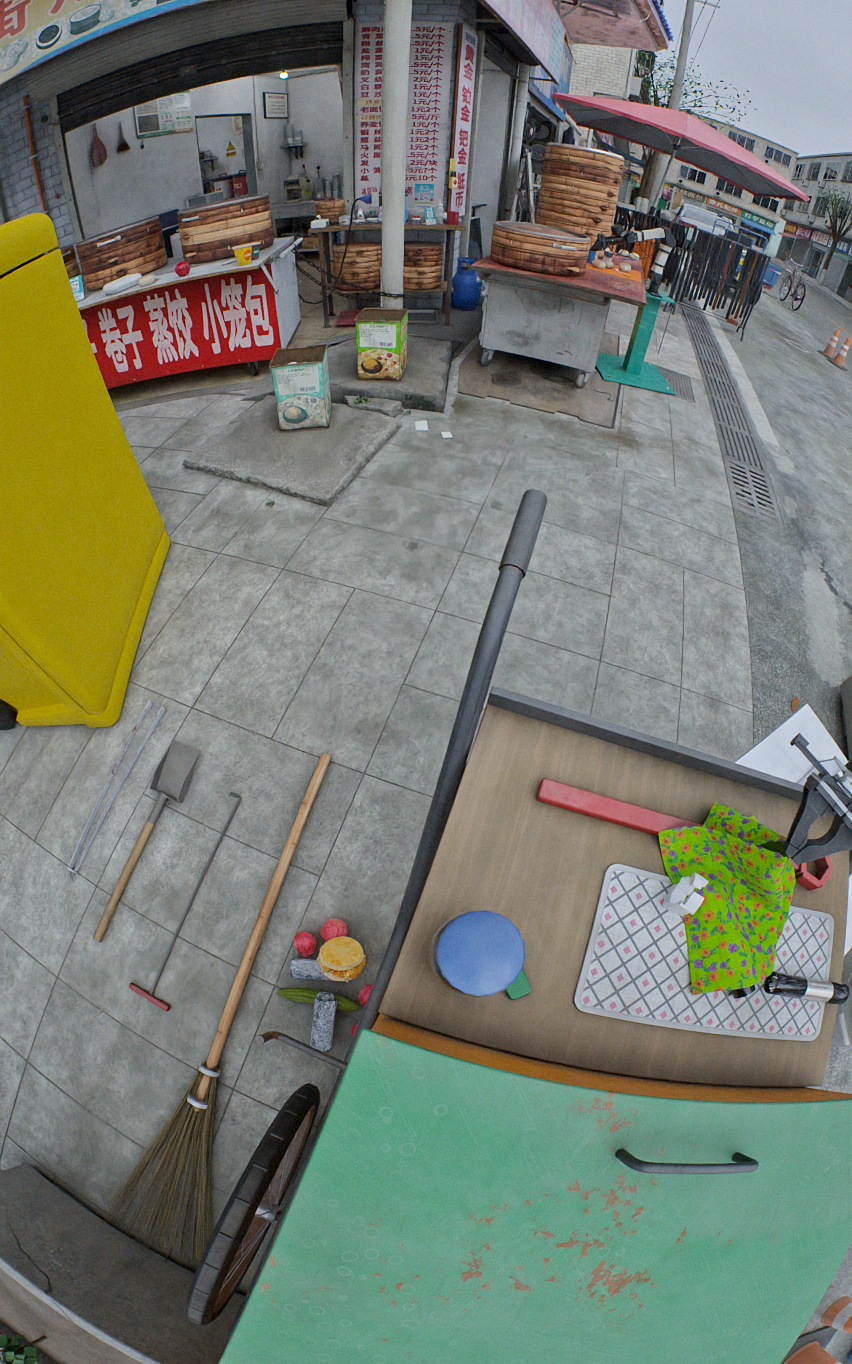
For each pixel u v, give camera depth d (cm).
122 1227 56.5
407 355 244.8
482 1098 29.1
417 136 194.7
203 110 212.5
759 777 55.3
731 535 188.5
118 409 234.8
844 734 138.3
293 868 113.7
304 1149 78.1
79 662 110.6
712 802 56.4
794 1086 36.7
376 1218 23.1
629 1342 13.7
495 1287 19.3
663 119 259.5
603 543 177.8
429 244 251.9
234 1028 92.3
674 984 44.7
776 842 45.4
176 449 206.1
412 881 69.0
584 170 181.0
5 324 62.5
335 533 173.7
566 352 233.8
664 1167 22.5
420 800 124.5
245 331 215.5
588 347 226.6
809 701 145.3
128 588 137.5
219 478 191.8
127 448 129.8
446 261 277.7
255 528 174.6
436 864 52.0
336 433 203.0
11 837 109.1
